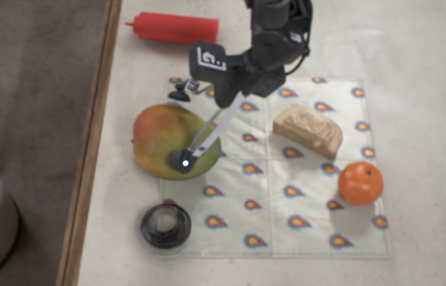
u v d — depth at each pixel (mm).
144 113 1017
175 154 955
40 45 2274
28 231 1843
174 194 1050
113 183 1064
